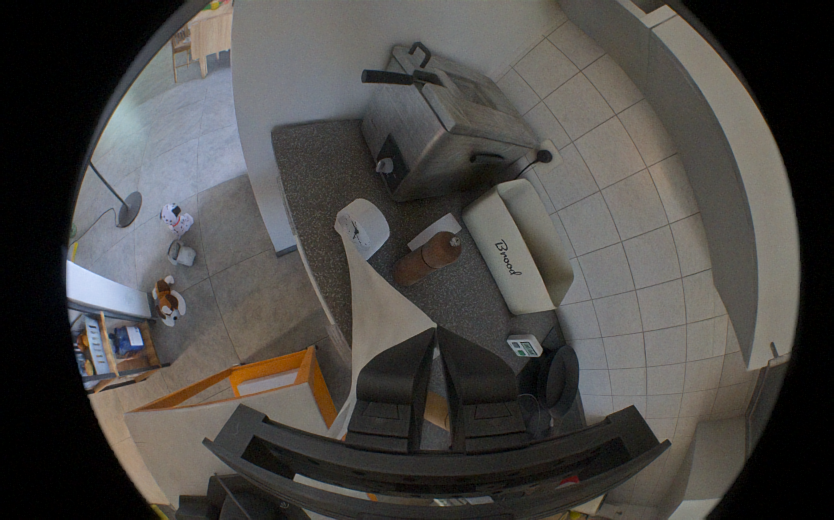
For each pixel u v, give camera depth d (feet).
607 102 1.014
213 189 2.810
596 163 1.353
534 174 1.850
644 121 0.859
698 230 0.813
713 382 0.715
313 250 1.147
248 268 3.074
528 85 1.423
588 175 1.456
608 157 1.248
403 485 0.169
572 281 1.776
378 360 0.254
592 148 1.319
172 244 1.910
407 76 0.797
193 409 0.511
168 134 1.912
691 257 0.921
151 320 1.545
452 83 0.955
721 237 0.489
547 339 2.038
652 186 1.046
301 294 3.532
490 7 0.756
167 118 1.775
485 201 1.557
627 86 0.804
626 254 1.432
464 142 1.006
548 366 1.751
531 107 1.529
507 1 0.689
